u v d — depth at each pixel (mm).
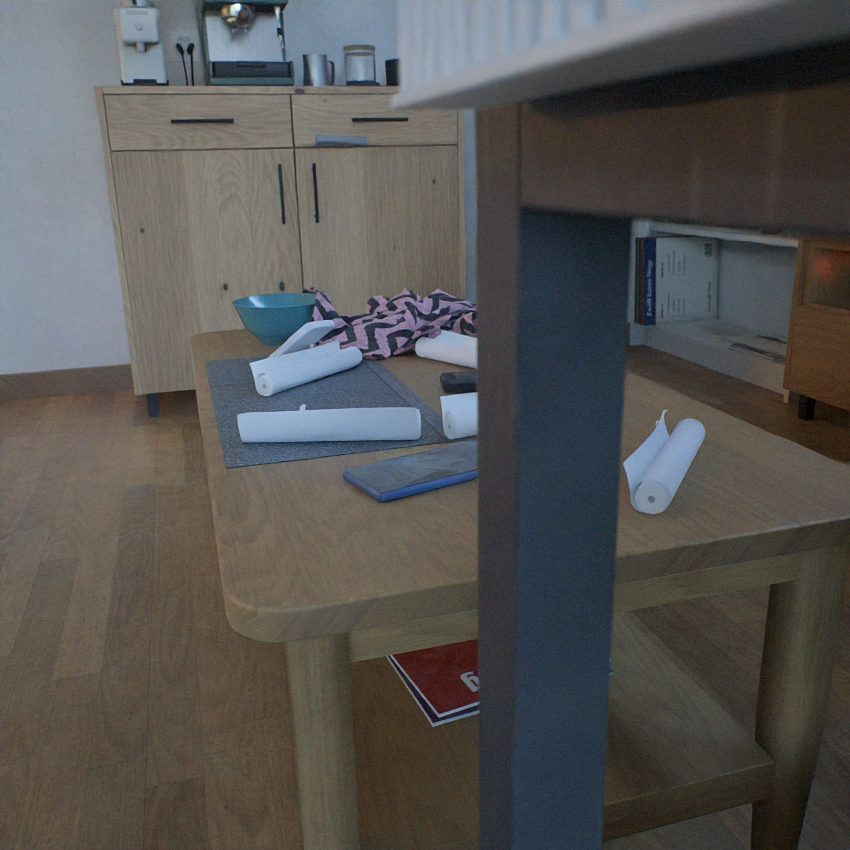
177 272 2304
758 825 802
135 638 1278
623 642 946
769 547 620
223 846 880
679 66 156
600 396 298
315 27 2617
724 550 608
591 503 310
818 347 2122
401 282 2495
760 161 158
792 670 722
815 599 703
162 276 2296
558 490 304
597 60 143
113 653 1240
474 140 2861
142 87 2152
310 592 541
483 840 388
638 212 201
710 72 169
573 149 229
